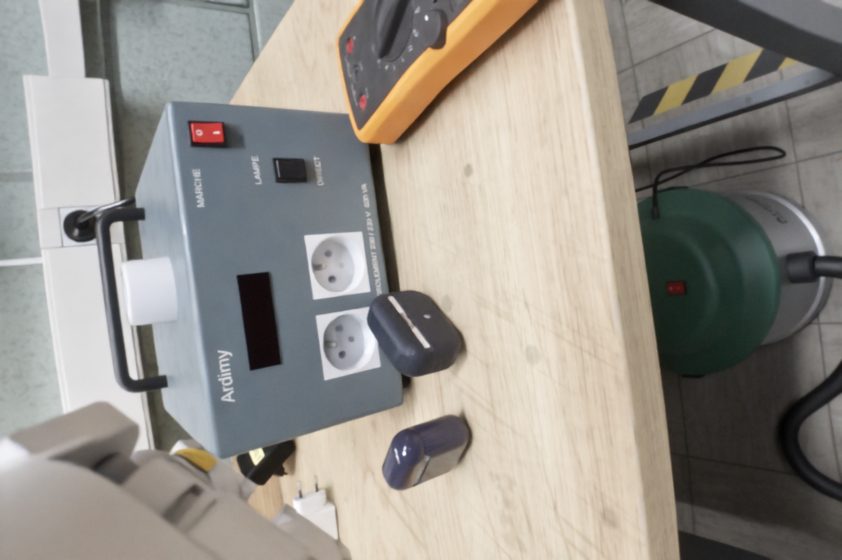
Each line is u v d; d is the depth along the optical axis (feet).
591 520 0.845
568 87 0.789
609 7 3.865
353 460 1.632
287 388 1.073
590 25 0.789
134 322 1.116
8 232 1.903
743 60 3.116
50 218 1.836
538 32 0.824
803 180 2.923
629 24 3.747
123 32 2.188
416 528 1.342
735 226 2.338
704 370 2.561
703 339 2.379
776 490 3.222
